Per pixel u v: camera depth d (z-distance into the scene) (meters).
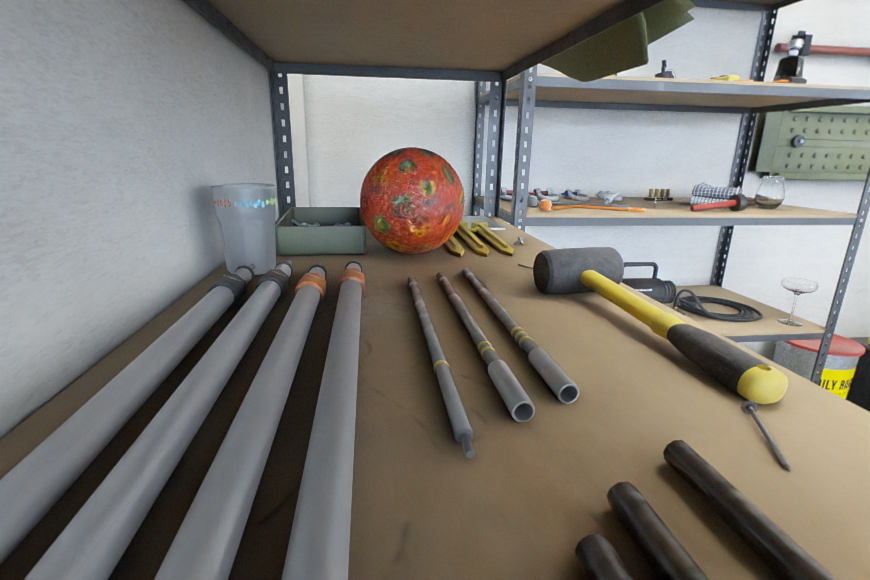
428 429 0.300
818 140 1.974
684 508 0.237
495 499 0.240
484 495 0.243
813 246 2.185
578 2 0.639
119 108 0.438
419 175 0.711
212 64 0.706
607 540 0.199
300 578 0.164
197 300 0.543
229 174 0.781
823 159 2.002
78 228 0.373
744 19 1.847
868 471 0.267
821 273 2.234
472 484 0.251
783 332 1.600
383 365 0.388
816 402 0.342
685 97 1.650
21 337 0.310
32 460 0.222
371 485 0.249
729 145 1.989
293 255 0.773
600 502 0.240
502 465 0.267
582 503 0.239
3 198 0.297
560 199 1.826
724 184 2.038
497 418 0.314
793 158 1.983
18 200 0.310
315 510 0.194
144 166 0.485
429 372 0.377
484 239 0.957
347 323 0.404
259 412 0.267
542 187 1.936
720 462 0.273
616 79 1.285
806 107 1.702
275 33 0.844
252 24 0.785
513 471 0.262
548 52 0.892
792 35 1.886
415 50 0.964
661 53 1.843
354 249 0.787
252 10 0.705
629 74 1.850
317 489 0.206
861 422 0.317
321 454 0.230
